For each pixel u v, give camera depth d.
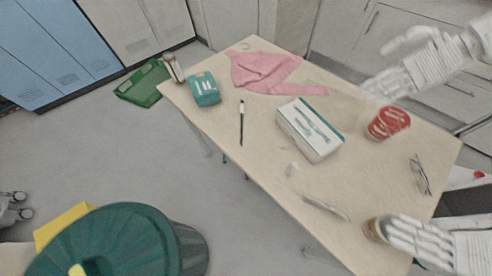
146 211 0.611
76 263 0.499
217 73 0.816
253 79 0.764
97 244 0.528
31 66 1.381
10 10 1.164
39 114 1.620
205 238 1.085
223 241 1.075
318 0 1.496
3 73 1.304
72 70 1.567
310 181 0.539
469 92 1.231
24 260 0.789
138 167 1.340
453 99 1.316
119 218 0.573
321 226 0.473
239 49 0.919
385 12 1.276
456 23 1.078
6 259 0.739
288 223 1.126
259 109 0.696
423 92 1.421
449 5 1.053
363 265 0.427
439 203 0.757
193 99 0.728
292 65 0.841
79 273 0.485
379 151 0.593
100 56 1.647
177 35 2.029
